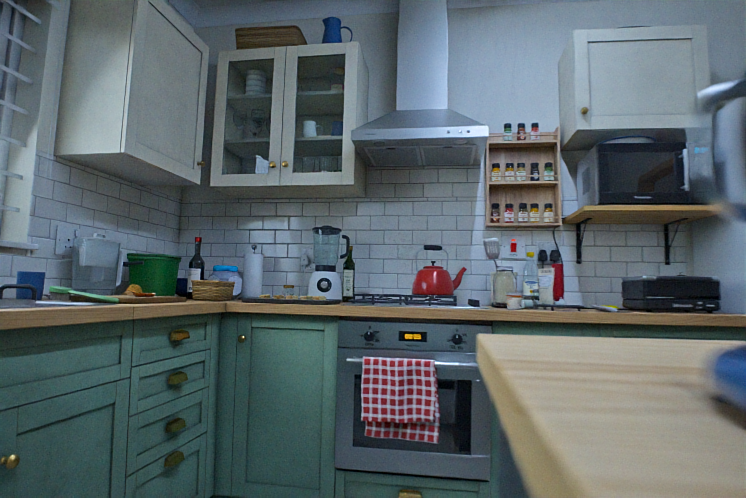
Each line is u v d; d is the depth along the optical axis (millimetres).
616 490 146
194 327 1778
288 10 2681
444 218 2440
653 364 422
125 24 1795
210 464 1880
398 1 2578
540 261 2333
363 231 2502
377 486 1812
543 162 2381
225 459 1910
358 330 1849
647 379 345
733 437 202
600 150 1987
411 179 2487
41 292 1536
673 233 2256
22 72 1757
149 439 1501
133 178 2171
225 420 1925
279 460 1882
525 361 431
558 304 1934
